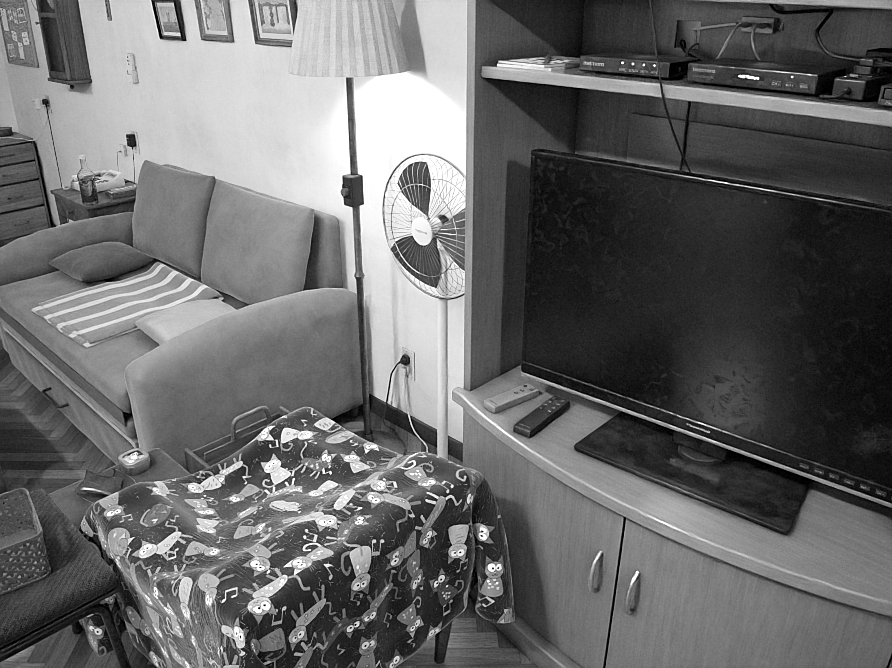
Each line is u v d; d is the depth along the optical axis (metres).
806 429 1.460
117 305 2.982
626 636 1.705
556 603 1.855
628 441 1.732
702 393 1.582
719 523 1.487
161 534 1.675
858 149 1.498
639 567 1.613
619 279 1.620
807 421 1.453
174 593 1.491
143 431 2.378
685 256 1.505
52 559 1.618
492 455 1.927
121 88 3.886
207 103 3.318
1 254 3.271
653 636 1.649
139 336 2.762
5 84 5.125
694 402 1.601
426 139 2.430
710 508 1.530
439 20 2.238
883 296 1.290
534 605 1.933
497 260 1.900
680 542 1.482
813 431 1.452
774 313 1.426
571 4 1.813
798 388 1.444
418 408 2.904
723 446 1.589
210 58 3.190
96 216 3.688
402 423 2.984
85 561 1.614
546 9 1.753
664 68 1.412
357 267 2.523
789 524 1.459
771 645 1.472
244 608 1.328
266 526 1.681
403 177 2.148
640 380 1.671
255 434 2.438
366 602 1.509
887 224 1.248
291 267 2.788
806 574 1.352
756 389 1.501
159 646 1.703
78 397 2.804
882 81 1.244
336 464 1.926
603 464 1.674
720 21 1.629
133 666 1.941
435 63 2.302
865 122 1.149
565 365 1.791
